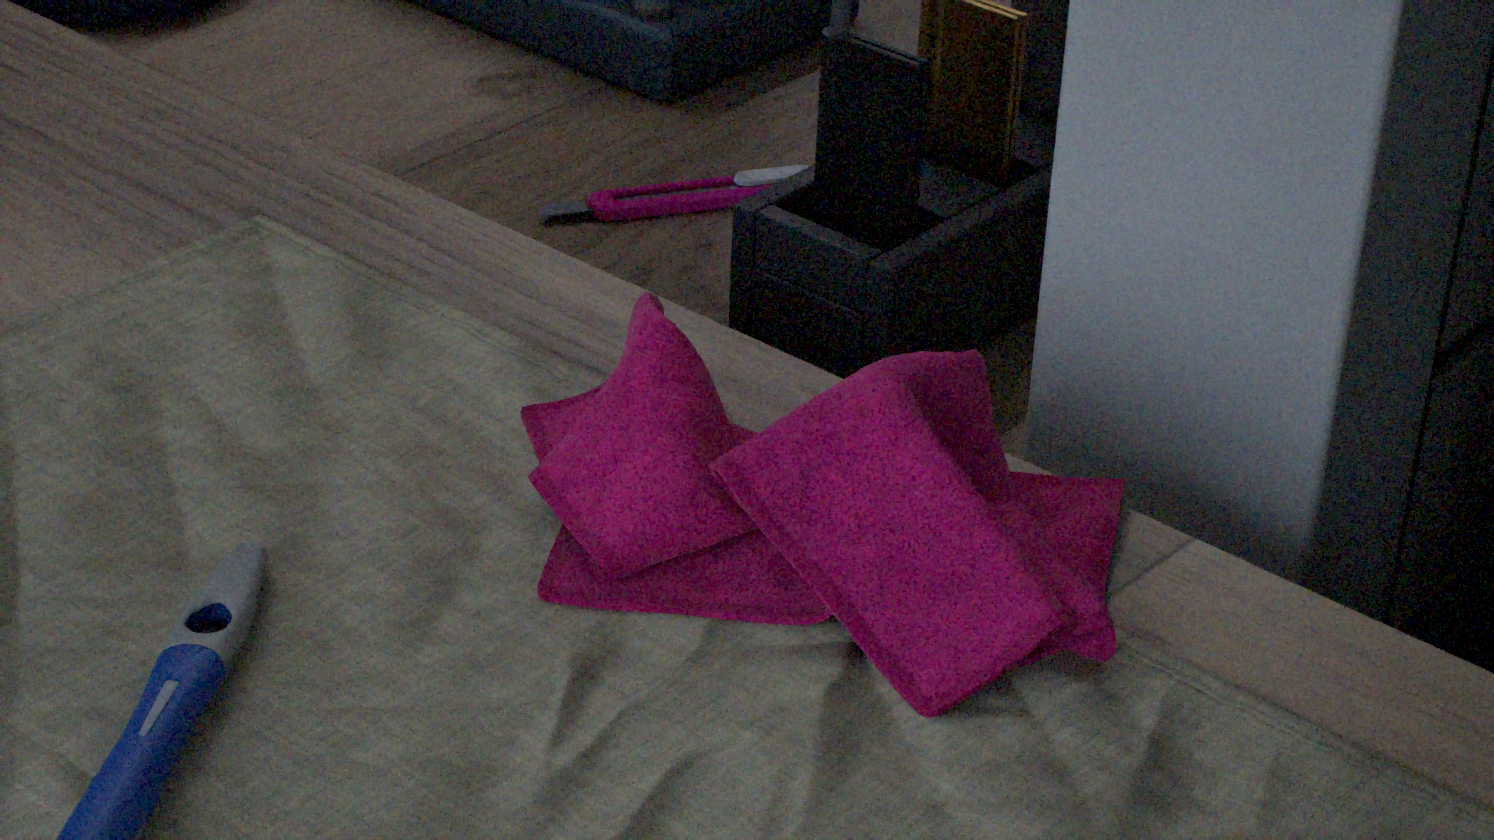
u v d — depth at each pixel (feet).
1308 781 2.279
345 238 2.989
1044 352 2.852
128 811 2.133
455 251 2.972
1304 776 2.284
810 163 3.616
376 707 2.321
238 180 3.090
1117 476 2.854
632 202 3.470
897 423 2.453
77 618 2.413
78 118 3.204
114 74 3.301
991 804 2.243
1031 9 3.325
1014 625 2.360
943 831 2.214
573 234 3.441
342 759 2.265
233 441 2.650
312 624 2.415
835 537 2.426
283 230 2.993
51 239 2.969
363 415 2.694
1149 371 2.774
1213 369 2.722
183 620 2.360
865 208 3.152
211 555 2.494
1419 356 2.755
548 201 3.510
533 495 2.589
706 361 2.801
